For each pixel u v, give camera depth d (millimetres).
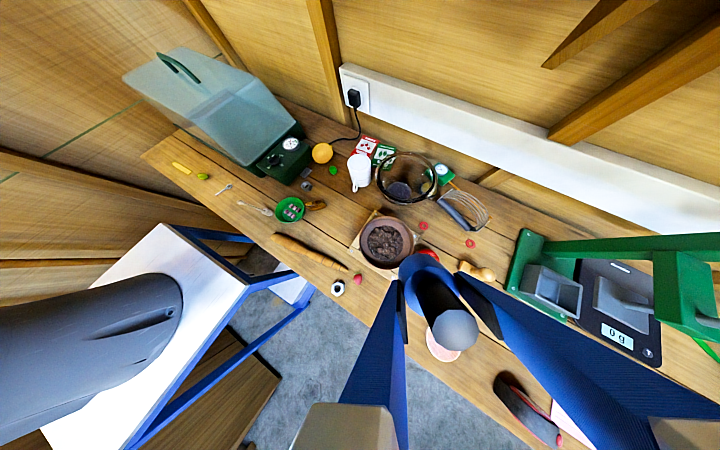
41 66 357
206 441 592
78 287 580
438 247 391
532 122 295
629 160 257
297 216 425
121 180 537
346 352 1012
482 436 864
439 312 53
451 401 918
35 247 466
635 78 185
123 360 267
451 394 929
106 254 598
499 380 289
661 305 192
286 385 957
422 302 65
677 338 315
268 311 1106
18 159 371
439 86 326
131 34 424
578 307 297
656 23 167
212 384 439
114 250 611
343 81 396
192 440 577
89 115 432
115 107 459
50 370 211
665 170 248
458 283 76
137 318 289
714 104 188
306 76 501
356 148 508
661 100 204
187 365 313
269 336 673
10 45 325
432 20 251
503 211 424
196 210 755
